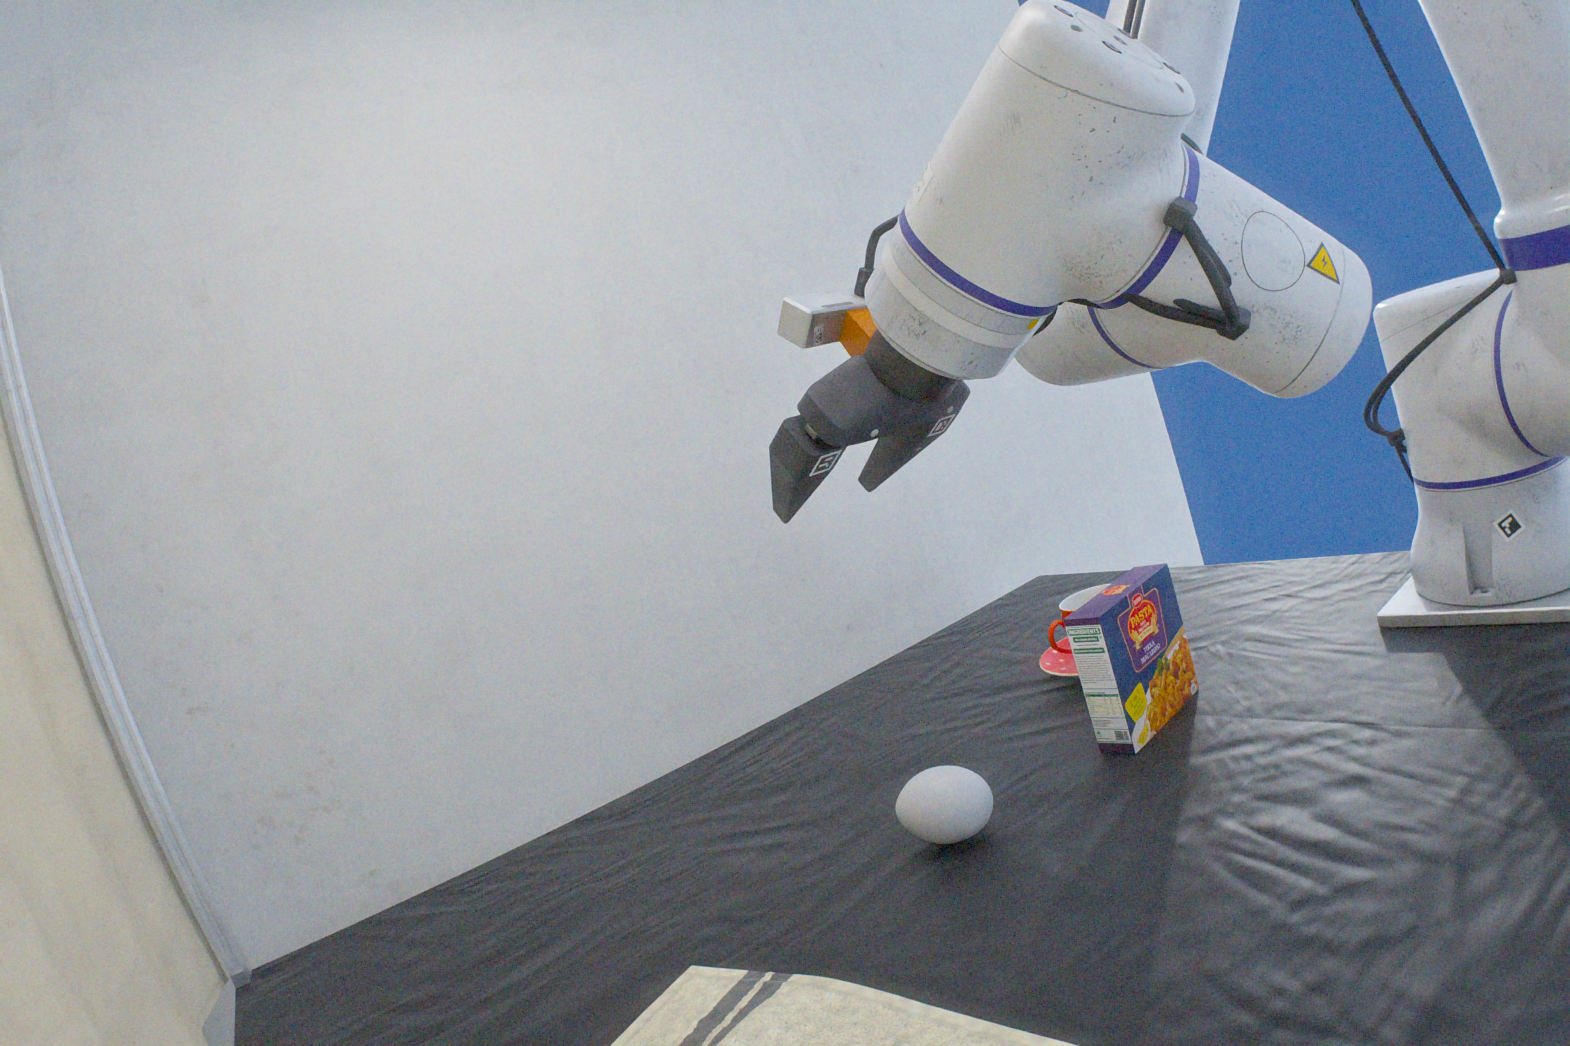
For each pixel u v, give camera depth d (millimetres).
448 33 1143
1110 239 433
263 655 961
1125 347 536
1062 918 565
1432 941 404
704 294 1328
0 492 699
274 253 1004
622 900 794
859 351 567
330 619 1009
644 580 1235
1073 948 529
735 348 1347
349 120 1063
